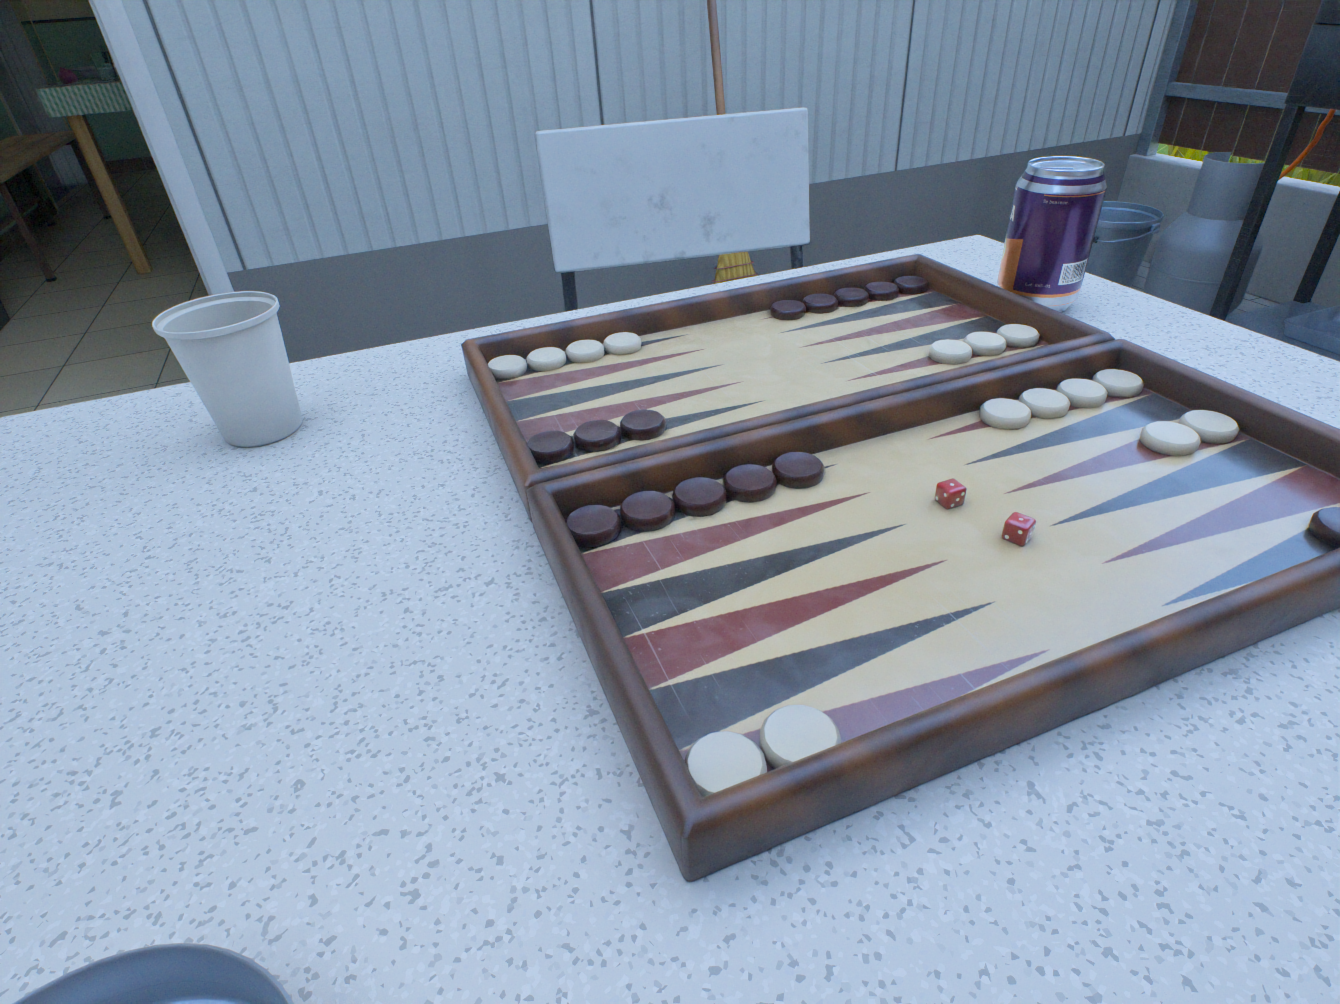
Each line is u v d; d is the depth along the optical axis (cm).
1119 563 36.7
